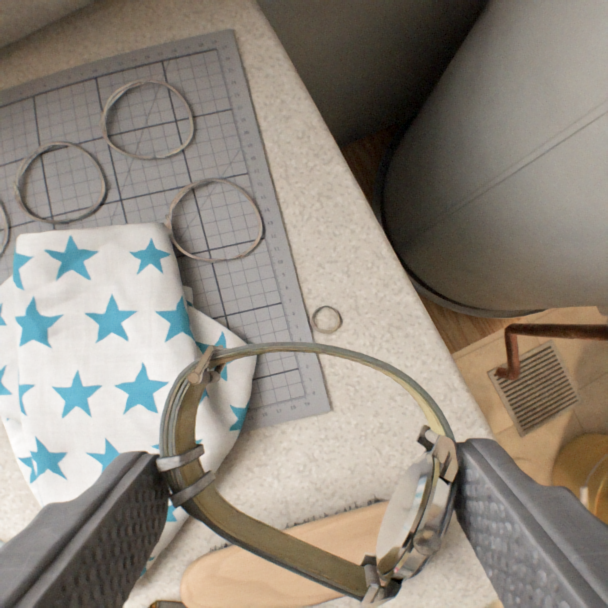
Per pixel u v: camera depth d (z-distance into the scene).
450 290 0.934
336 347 0.124
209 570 0.287
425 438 0.139
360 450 0.333
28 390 0.290
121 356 0.298
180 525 0.314
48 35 0.341
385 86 0.890
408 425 0.336
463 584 0.330
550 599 0.068
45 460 0.295
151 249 0.309
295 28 0.572
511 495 0.095
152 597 0.320
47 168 0.332
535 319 1.263
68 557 0.077
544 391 1.250
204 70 0.342
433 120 0.670
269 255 0.336
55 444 0.293
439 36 0.774
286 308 0.334
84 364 0.297
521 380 1.247
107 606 0.086
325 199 0.343
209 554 0.294
